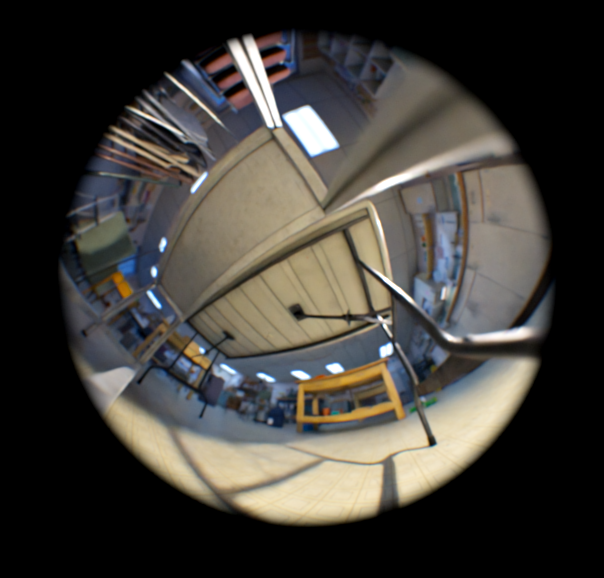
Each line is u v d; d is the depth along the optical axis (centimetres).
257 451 17.6
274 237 34.6
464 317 71.5
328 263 51.9
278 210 34.3
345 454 17.4
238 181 29.1
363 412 79.6
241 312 67.5
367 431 50.4
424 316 14.4
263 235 37.9
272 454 17.6
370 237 47.1
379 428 48.5
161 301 296.4
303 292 58.4
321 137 119.2
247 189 30.7
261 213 34.6
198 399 134.5
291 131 113.4
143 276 242.4
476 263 48.3
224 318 69.9
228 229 36.5
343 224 45.3
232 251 40.2
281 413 136.9
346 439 40.0
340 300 60.4
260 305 64.3
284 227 33.3
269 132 19.6
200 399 132.2
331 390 147.2
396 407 65.6
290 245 49.6
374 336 323.1
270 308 65.0
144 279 249.2
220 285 42.6
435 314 162.1
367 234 46.6
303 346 77.1
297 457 17.3
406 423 33.3
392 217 176.1
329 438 49.3
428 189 84.3
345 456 15.7
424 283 175.5
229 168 25.8
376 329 306.9
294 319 68.3
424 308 187.3
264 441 32.9
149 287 39.2
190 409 39.2
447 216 86.5
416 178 107.7
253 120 94.8
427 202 97.6
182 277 45.7
